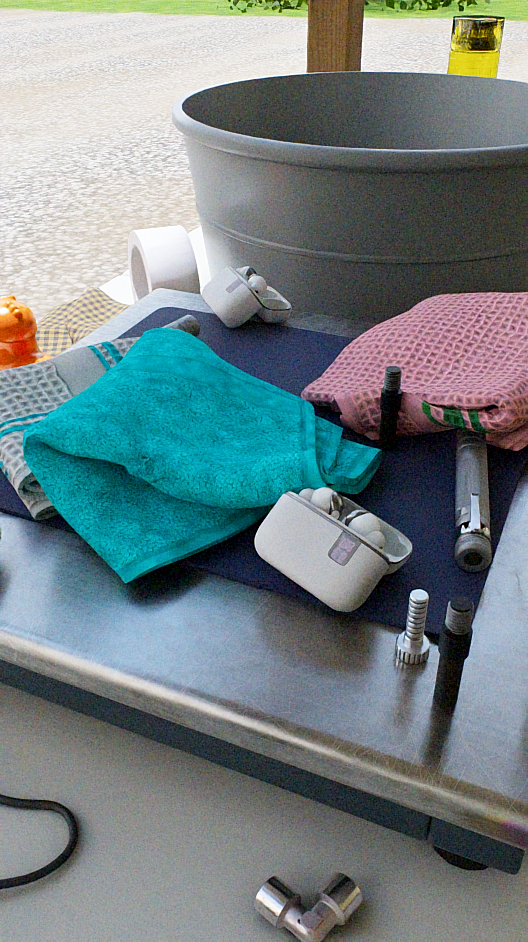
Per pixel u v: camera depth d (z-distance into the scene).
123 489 0.441
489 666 0.370
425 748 0.333
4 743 0.439
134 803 0.409
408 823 0.368
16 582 0.418
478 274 0.793
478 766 0.326
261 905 0.355
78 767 0.427
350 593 0.378
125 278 1.013
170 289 0.805
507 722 0.344
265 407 0.489
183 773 0.424
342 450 0.485
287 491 0.417
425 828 0.366
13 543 0.444
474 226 0.756
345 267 0.782
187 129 0.807
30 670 0.430
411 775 0.325
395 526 0.450
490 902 0.368
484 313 0.564
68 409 0.441
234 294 0.652
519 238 0.787
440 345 0.549
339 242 0.768
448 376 0.529
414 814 0.363
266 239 0.804
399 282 0.785
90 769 0.426
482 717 0.346
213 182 0.824
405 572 0.419
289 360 0.621
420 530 0.447
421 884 0.375
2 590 0.413
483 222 0.756
